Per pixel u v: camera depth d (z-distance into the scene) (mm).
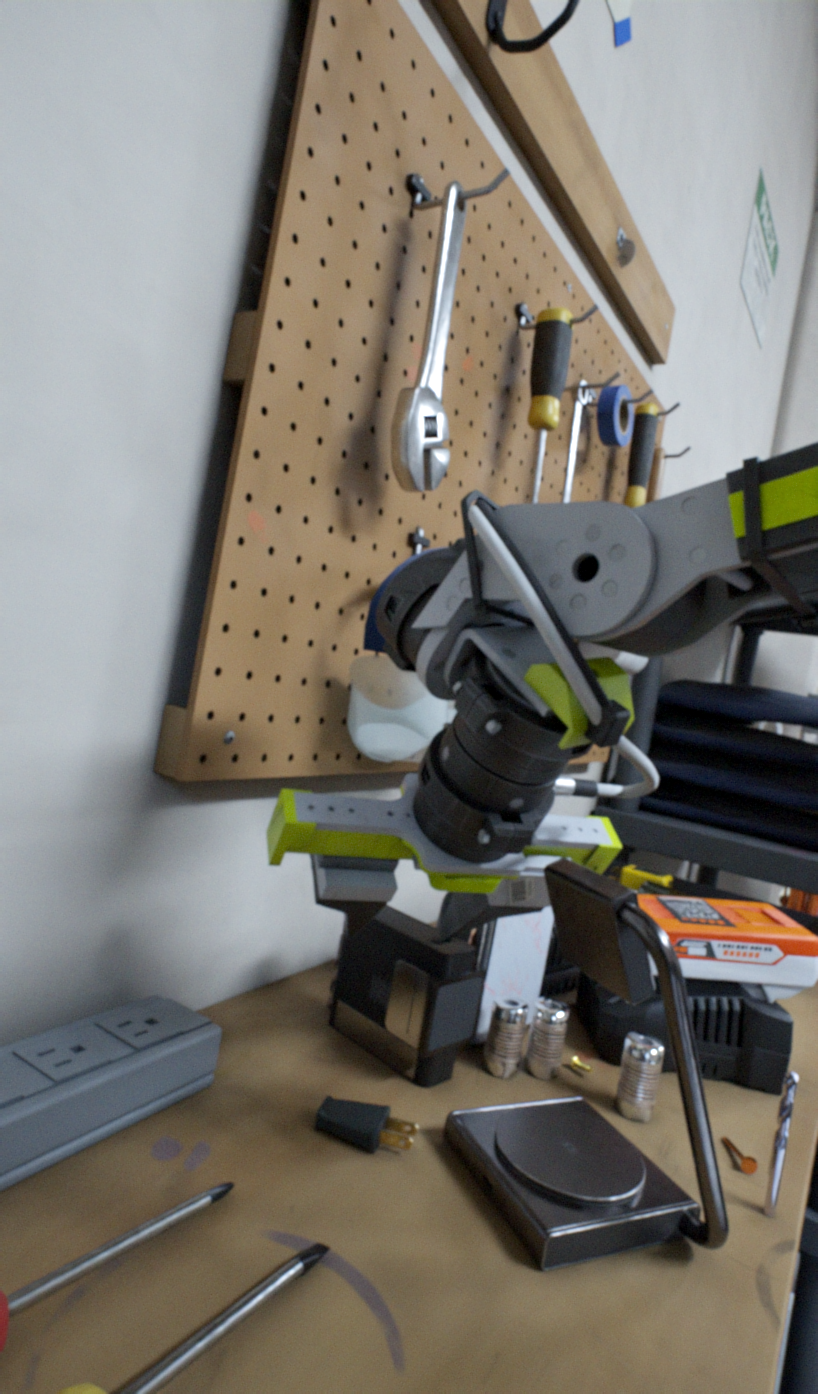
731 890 1948
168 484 426
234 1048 464
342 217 474
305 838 365
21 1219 309
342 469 510
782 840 1057
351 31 457
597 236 813
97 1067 365
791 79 1528
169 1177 346
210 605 434
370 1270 313
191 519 443
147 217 391
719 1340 309
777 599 324
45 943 403
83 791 409
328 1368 268
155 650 435
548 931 556
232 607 446
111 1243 292
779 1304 334
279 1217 333
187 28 394
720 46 1124
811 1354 950
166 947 474
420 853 375
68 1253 297
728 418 1507
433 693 379
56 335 360
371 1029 487
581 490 862
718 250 1276
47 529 370
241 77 426
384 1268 315
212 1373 259
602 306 901
